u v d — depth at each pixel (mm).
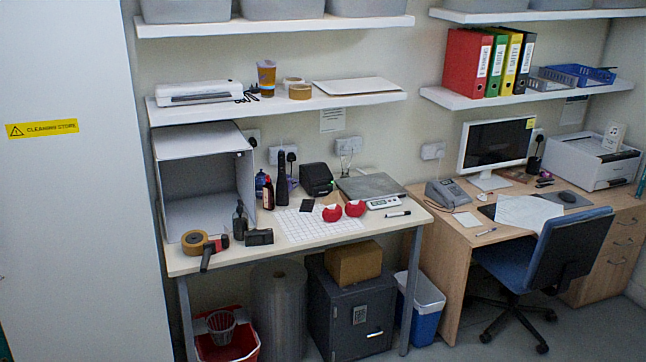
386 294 2468
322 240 2035
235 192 2403
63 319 1789
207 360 2571
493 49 2366
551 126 3138
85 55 1457
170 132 2099
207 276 2612
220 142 2004
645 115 2845
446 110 2760
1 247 1597
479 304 3024
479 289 3158
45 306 1742
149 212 1743
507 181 2924
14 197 1548
